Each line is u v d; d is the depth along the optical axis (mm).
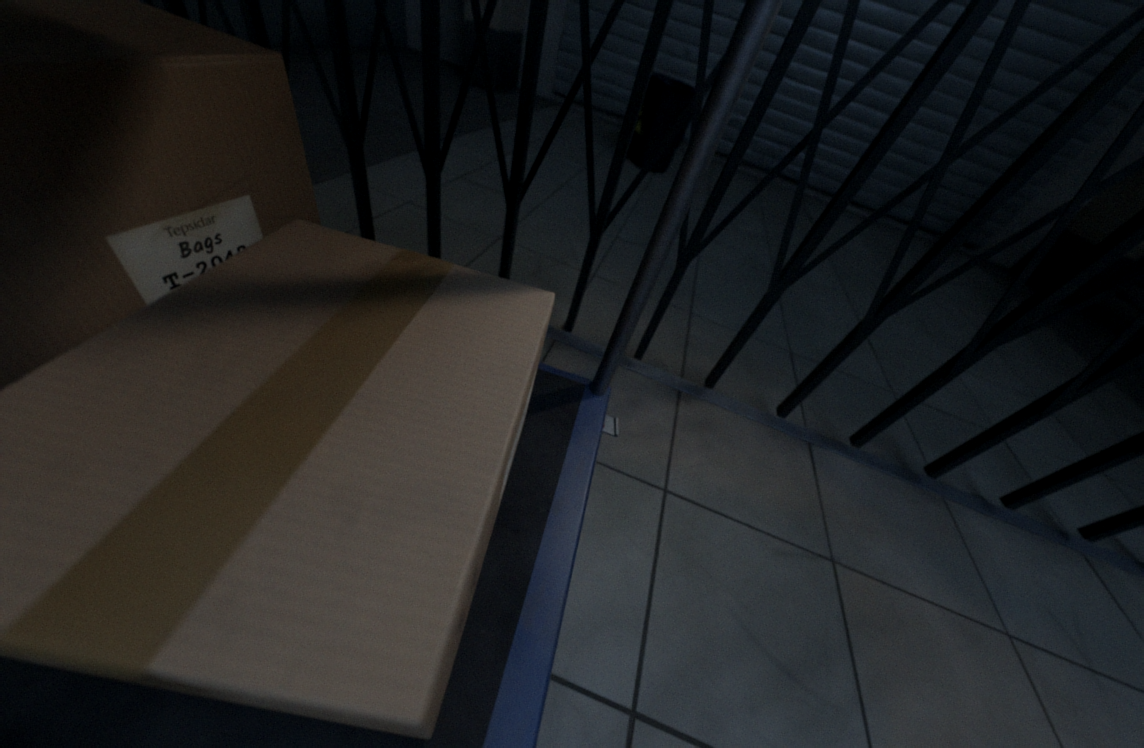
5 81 201
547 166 1685
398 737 272
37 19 248
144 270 288
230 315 245
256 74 313
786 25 2097
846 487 772
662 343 964
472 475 209
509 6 2232
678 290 1180
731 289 1277
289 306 262
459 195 1269
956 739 503
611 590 527
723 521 647
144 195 272
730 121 2432
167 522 161
